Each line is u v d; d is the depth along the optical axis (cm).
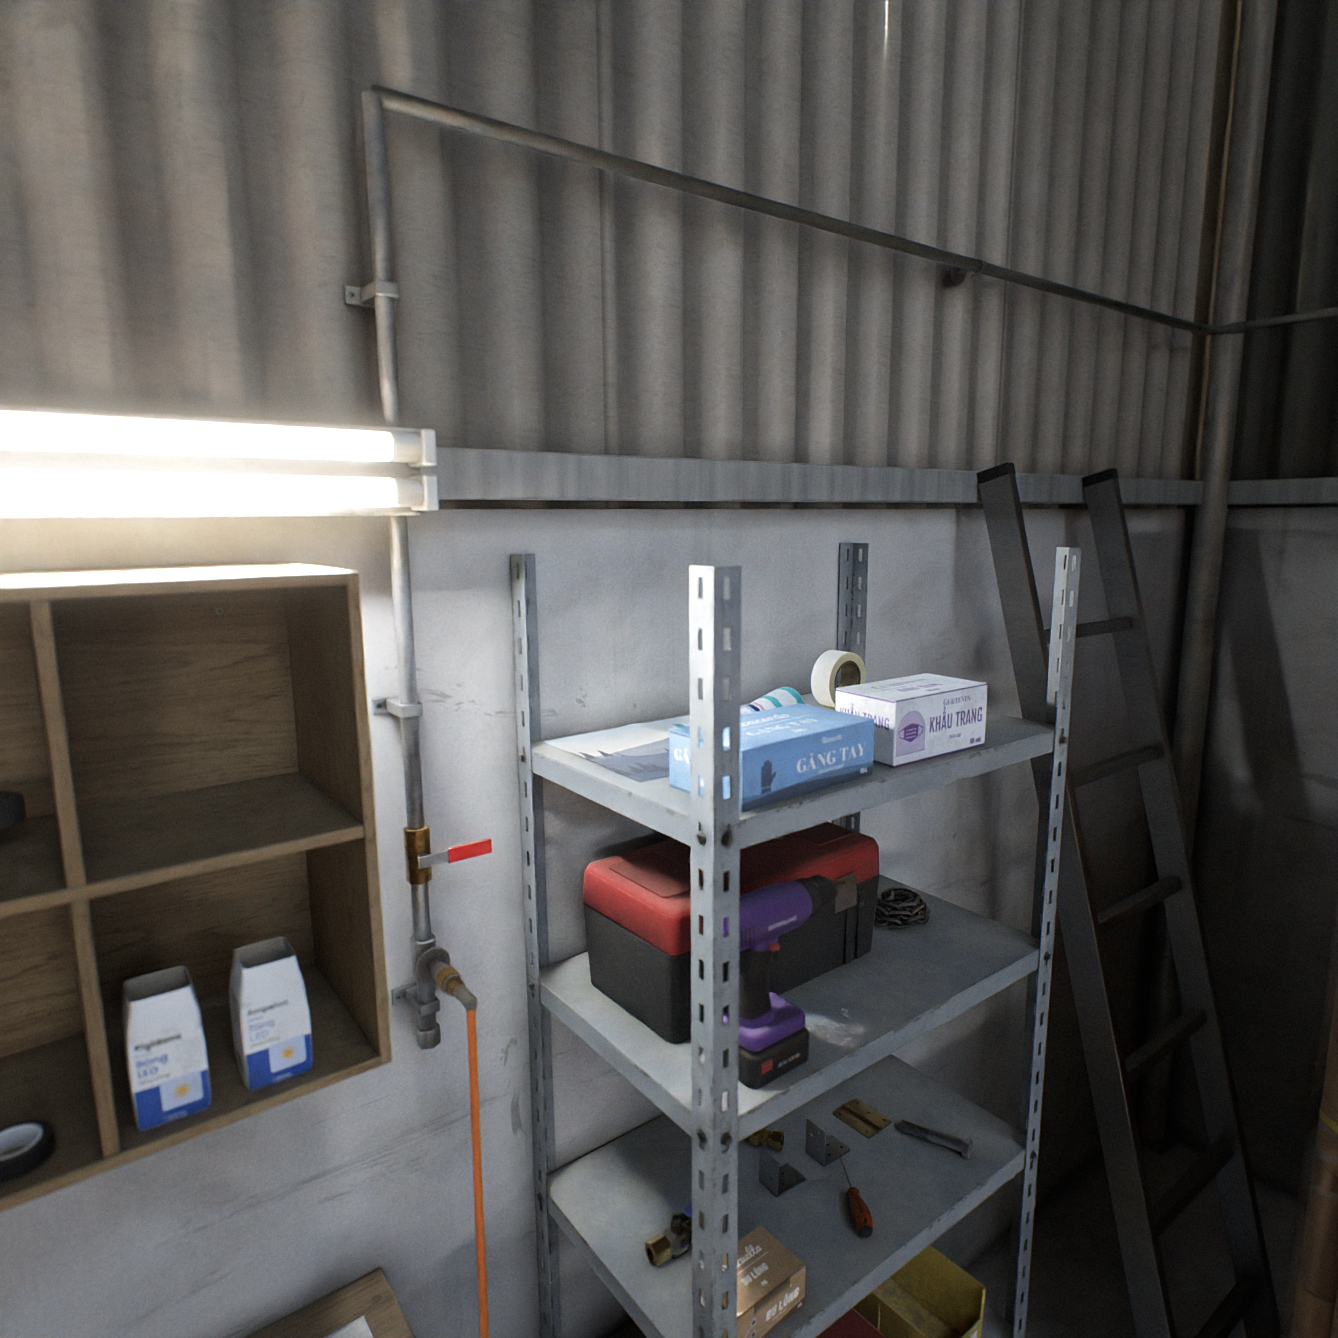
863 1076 154.7
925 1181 130.2
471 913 119.0
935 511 169.0
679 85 122.5
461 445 110.9
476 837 117.9
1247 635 231.5
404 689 103.6
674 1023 107.0
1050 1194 238.7
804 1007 115.7
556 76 113.4
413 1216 119.6
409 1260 120.2
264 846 78.4
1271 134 215.6
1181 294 220.6
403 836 107.6
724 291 131.6
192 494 81.3
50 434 74.3
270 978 82.2
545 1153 127.2
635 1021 112.8
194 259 90.0
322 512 92.6
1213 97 219.4
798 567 148.3
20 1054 88.3
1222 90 219.2
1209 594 230.1
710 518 135.3
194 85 87.8
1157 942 250.4
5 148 81.5
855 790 99.7
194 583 72.0
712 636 83.4
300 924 104.5
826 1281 113.3
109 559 88.5
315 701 92.8
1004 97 166.6
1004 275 163.8
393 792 110.0
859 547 154.3
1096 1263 216.6
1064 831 160.7
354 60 98.6
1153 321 214.9
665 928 104.9
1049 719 129.0
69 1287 95.0
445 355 106.9
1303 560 219.6
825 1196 127.4
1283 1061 235.6
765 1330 105.4
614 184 119.9
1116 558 186.6
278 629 98.6
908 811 176.4
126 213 87.7
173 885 95.5
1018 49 166.3
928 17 151.3
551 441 119.8
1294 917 229.8
